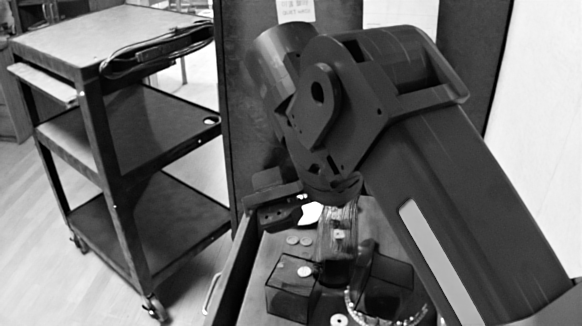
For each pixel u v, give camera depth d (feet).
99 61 3.545
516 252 0.572
